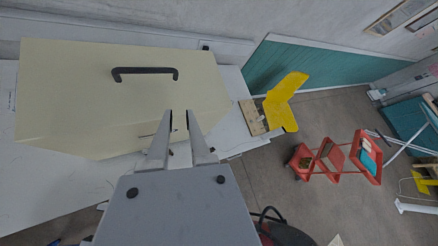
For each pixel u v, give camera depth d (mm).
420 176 3230
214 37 773
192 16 644
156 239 59
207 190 82
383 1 965
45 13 470
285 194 1635
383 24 1231
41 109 255
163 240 59
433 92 3276
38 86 265
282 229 221
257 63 1181
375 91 3707
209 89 424
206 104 399
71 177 472
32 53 281
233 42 828
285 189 1660
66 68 295
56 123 256
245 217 72
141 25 610
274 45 1025
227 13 684
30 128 240
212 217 70
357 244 1779
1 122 456
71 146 318
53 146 289
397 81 3713
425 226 2553
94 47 334
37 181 439
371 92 3760
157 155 112
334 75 2244
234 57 1021
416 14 1241
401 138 3457
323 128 2437
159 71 334
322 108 2670
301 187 1765
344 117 2878
